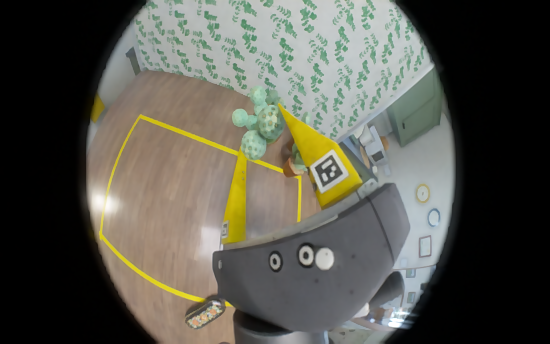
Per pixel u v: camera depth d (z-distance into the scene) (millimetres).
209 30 221
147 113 230
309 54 293
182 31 186
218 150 340
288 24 217
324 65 312
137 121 199
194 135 313
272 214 352
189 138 302
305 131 60
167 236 183
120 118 143
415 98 300
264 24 224
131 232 115
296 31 233
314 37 236
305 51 287
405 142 692
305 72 358
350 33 176
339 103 433
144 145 207
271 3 162
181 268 172
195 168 286
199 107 354
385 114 829
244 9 177
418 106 316
